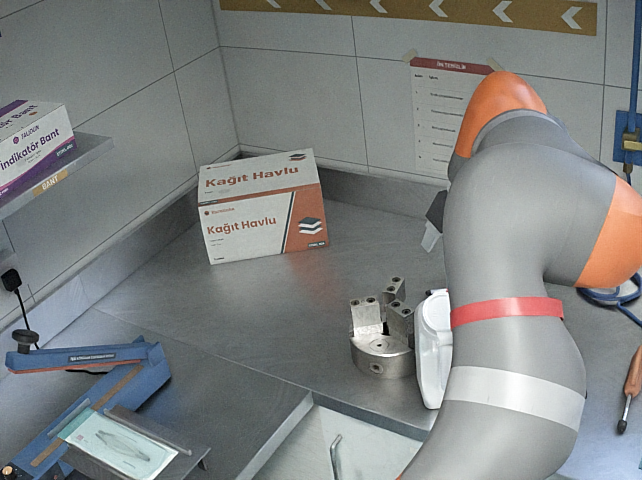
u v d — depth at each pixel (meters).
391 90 1.767
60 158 1.298
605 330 1.462
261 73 1.962
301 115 1.965
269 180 1.831
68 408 1.389
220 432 1.376
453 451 0.645
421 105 1.741
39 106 1.290
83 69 1.617
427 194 1.857
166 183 1.932
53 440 1.319
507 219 0.691
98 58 1.646
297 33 1.826
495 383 0.651
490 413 0.642
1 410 1.494
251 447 1.336
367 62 1.761
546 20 1.457
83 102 1.639
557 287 1.601
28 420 1.460
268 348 1.563
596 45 1.427
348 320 1.607
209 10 1.921
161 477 1.219
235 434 1.368
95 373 1.554
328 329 1.590
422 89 1.715
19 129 1.207
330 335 1.573
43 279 1.648
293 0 1.776
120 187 1.796
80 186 1.687
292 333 1.595
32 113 1.265
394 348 1.418
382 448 1.458
